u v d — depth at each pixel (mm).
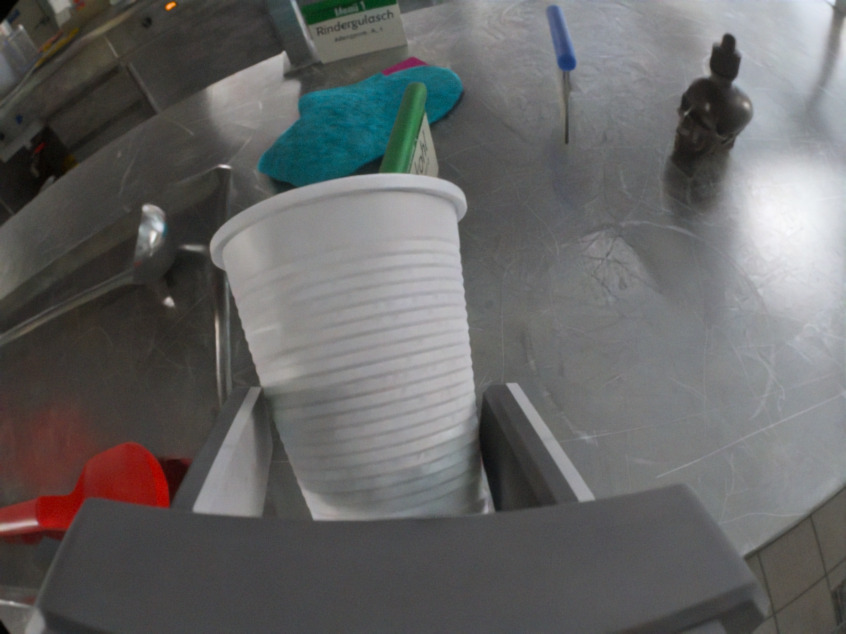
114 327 330
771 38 406
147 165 448
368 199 97
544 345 264
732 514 197
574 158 331
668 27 424
